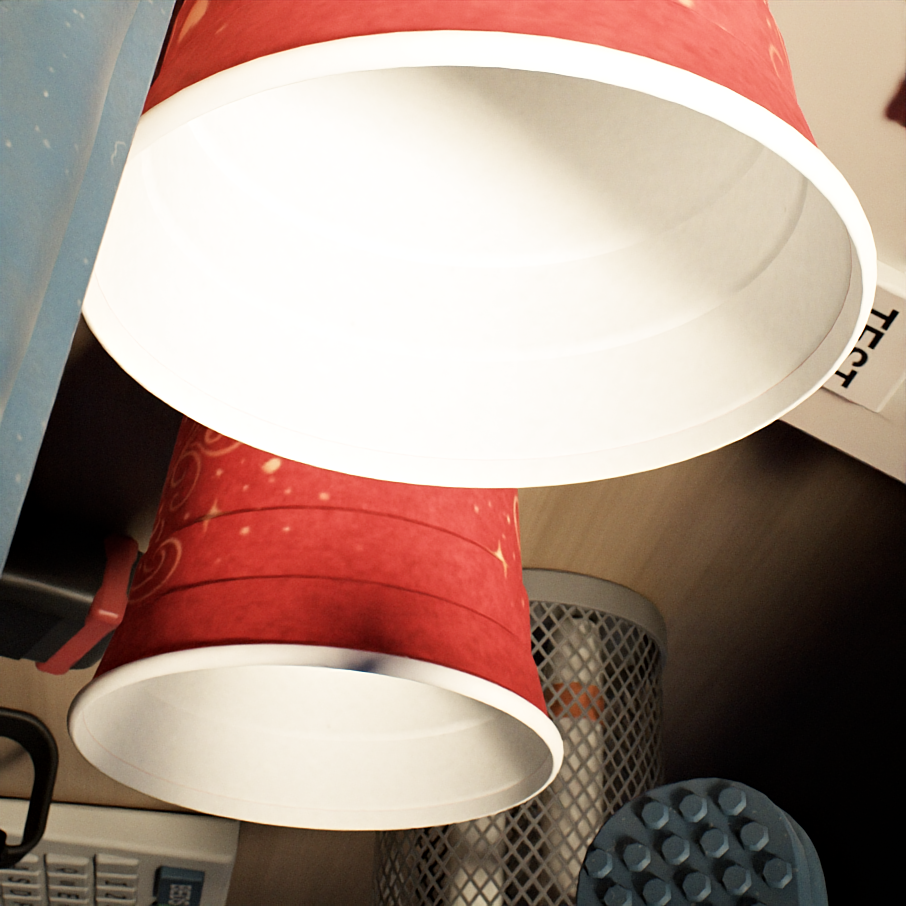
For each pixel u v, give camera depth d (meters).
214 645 0.258
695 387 0.201
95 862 0.671
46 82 0.085
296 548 0.271
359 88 0.225
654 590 0.498
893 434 0.320
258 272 0.204
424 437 0.208
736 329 0.198
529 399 0.210
